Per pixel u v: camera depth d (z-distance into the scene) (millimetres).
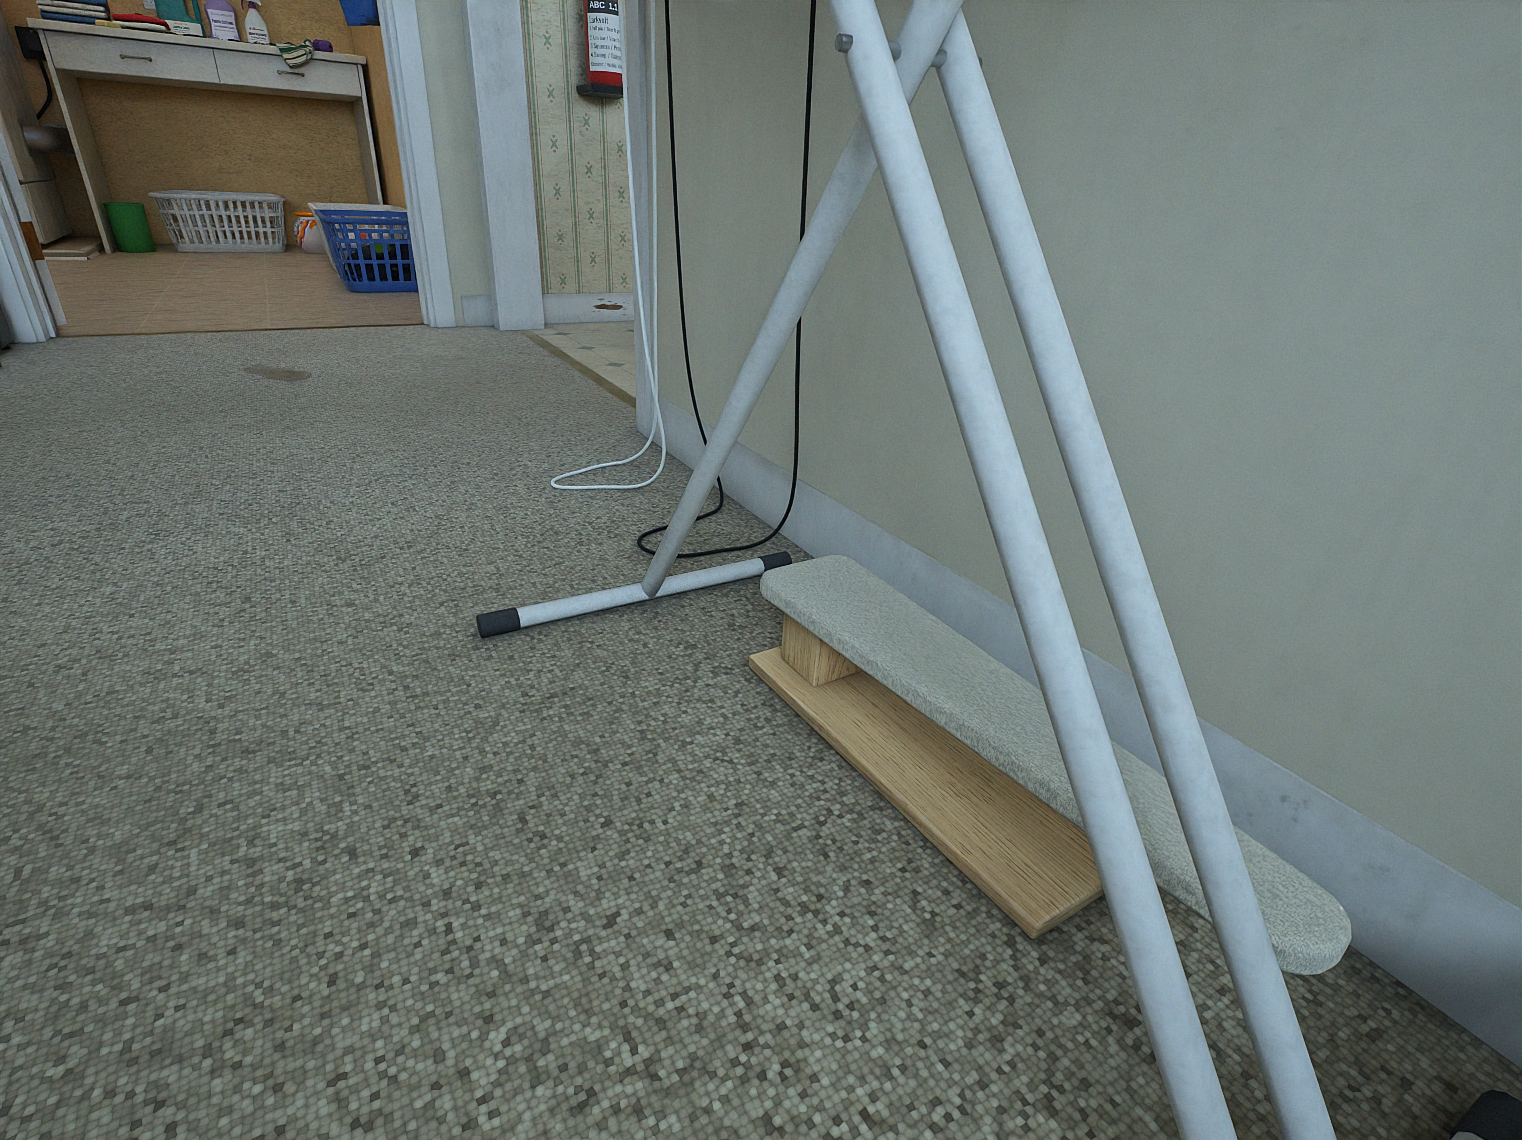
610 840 574
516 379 1823
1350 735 507
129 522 1020
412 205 2230
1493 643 434
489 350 2098
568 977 475
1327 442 486
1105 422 620
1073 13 579
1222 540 556
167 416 1435
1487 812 450
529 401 1655
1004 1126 411
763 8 912
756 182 995
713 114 1055
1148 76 540
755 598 920
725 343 1148
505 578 933
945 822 587
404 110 2105
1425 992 490
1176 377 563
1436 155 416
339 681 732
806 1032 451
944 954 502
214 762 626
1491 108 394
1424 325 434
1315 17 451
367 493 1150
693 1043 442
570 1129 399
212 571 912
